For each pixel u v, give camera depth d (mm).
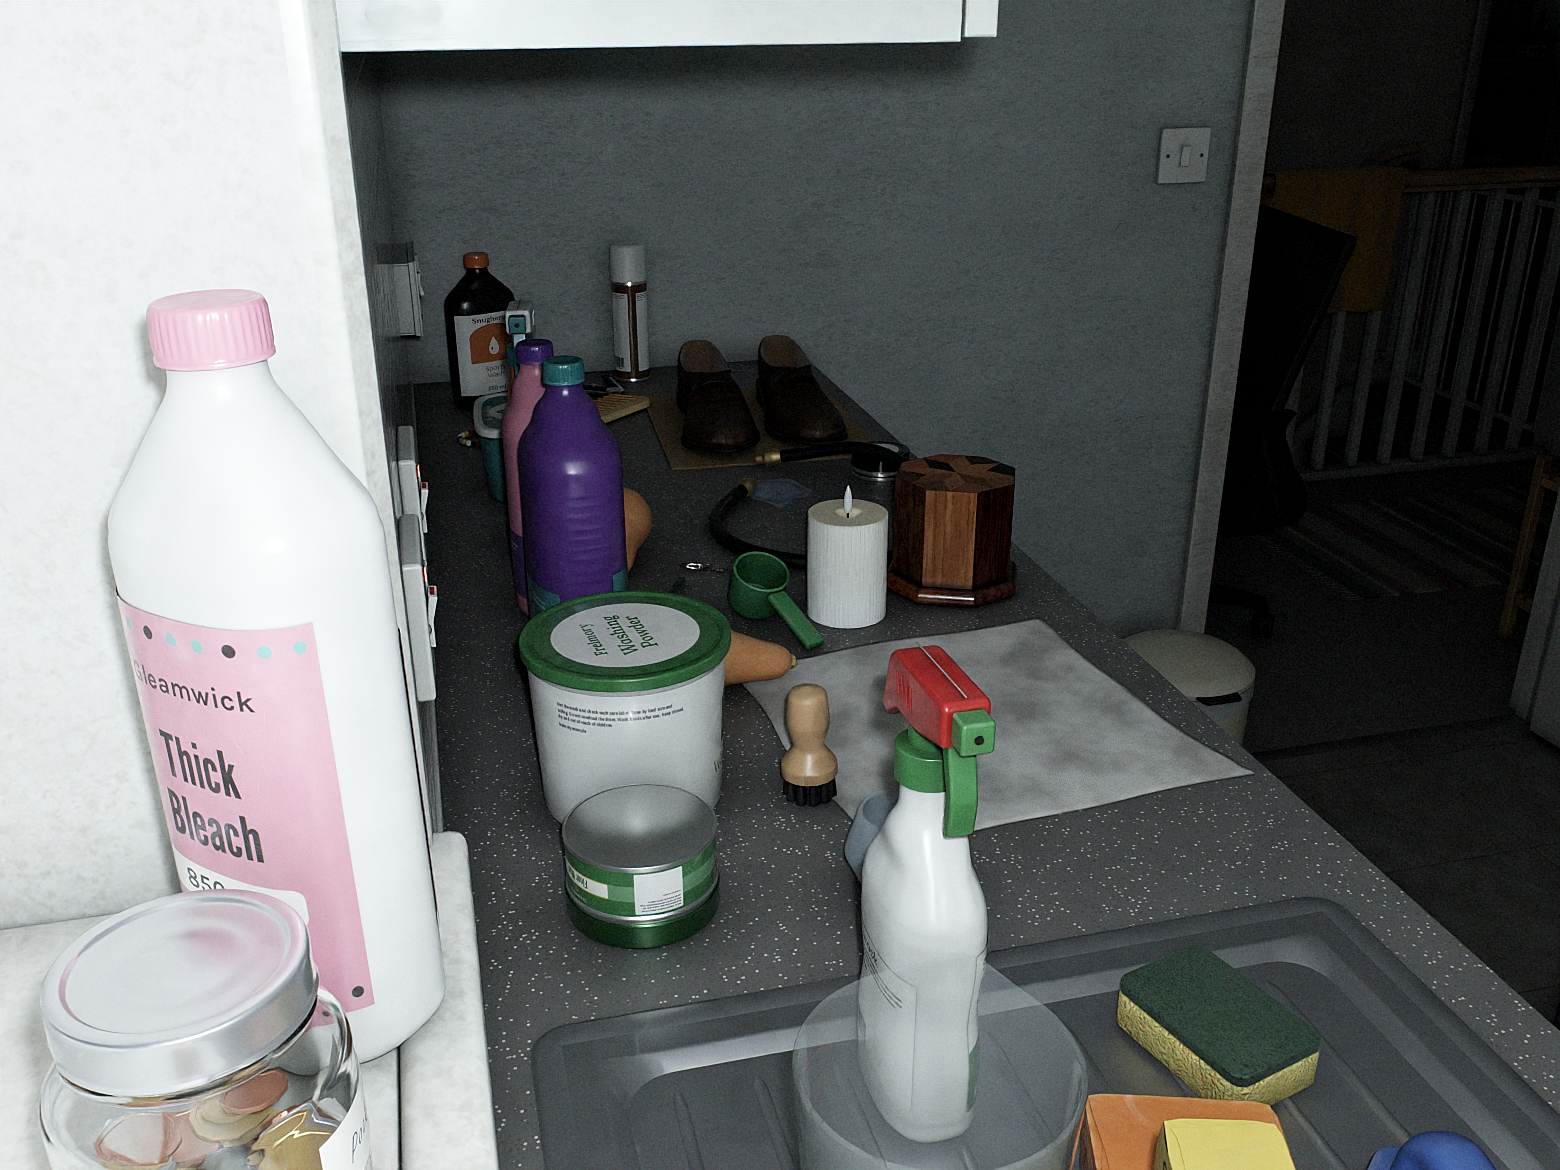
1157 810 1000
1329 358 4274
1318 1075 762
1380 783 2747
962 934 663
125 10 430
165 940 371
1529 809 2657
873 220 2160
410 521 832
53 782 520
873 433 1839
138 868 542
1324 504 4213
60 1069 343
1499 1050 773
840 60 2054
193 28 437
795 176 2104
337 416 494
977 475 1328
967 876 671
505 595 1358
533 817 996
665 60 1994
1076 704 1146
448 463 1733
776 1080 762
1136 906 897
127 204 451
